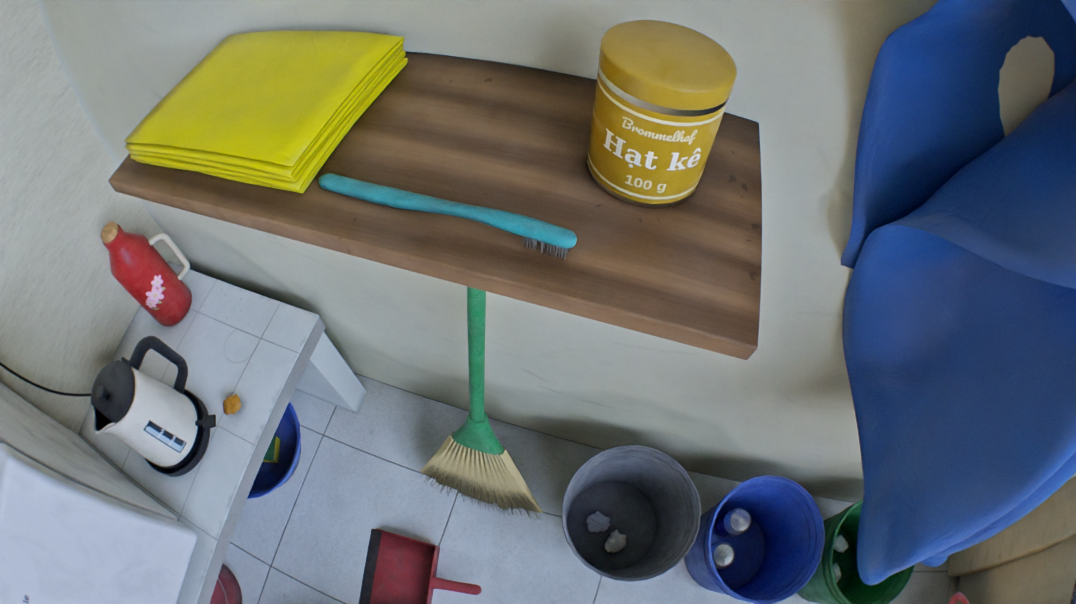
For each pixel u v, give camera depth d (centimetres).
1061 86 18.4
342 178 32.1
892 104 29.7
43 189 58.6
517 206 31.8
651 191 30.5
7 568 22.3
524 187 32.7
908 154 32.9
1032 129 20.9
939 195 30.2
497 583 107.5
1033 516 68.2
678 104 24.6
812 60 31.3
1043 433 25.1
